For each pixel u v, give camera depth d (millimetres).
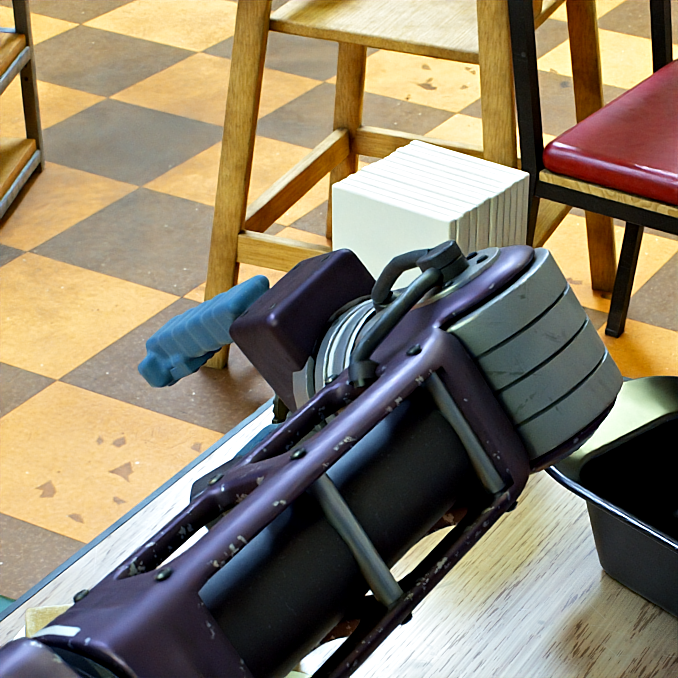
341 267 702
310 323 694
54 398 2599
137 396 2615
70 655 477
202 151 3366
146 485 2422
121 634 477
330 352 685
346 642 538
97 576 1002
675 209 2227
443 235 1073
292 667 532
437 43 2411
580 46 2722
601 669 954
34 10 3969
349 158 2974
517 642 970
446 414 581
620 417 1042
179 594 490
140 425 2549
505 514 1072
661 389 1067
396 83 3704
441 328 604
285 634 521
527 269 614
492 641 970
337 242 1120
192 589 492
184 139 3409
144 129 3439
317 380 690
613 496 1034
